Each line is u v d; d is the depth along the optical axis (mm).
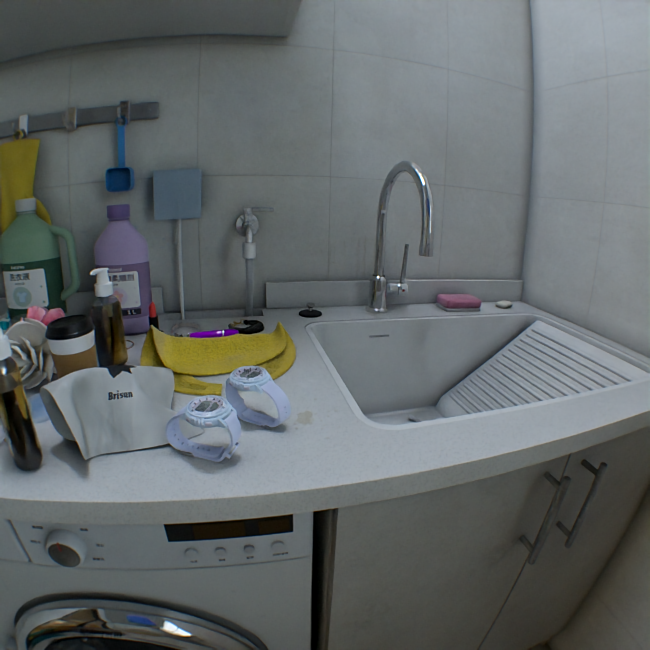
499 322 912
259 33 707
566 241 865
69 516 294
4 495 276
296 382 544
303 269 909
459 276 1006
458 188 930
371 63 789
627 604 599
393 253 946
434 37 794
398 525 437
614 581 658
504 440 406
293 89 776
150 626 396
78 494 299
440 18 779
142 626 392
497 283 1020
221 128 771
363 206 893
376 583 469
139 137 736
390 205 906
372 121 834
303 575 464
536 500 496
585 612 722
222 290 882
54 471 323
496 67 847
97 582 401
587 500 475
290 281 906
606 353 702
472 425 439
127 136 728
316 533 532
